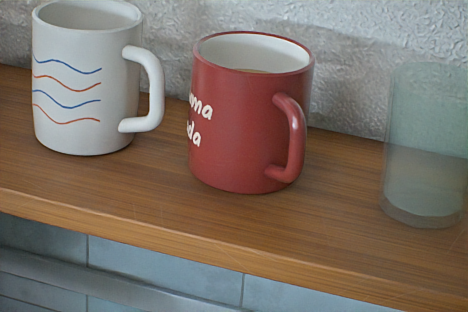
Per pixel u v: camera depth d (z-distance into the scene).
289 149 0.640
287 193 0.697
